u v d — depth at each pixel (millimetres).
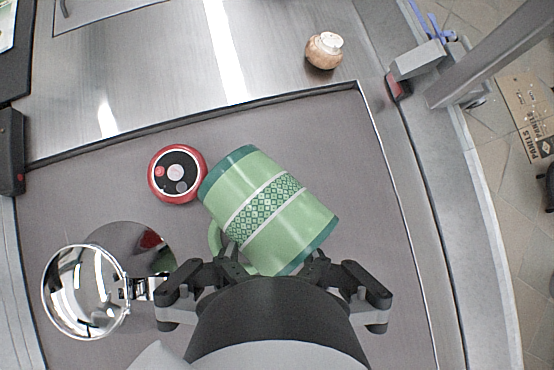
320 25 352
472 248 281
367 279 166
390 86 334
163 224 304
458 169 284
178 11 350
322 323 88
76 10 348
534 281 1203
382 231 311
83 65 333
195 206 308
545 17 124
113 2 351
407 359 288
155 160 295
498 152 1308
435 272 306
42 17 346
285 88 335
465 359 292
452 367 287
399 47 320
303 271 168
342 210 313
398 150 328
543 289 1197
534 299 1187
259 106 354
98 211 303
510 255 1222
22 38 332
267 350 70
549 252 1231
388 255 307
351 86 357
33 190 304
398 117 335
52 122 319
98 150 322
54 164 317
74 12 347
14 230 293
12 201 300
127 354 279
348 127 329
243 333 80
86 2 351
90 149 334
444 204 305
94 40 340
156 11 349
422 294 302
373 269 304
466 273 288
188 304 149
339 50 323
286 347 72
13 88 319
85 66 333
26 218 298
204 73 335
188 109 327
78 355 276
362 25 355
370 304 148
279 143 323
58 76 330
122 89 329
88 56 335
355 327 293
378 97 338
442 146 298
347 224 311
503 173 1292
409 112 325
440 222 310
